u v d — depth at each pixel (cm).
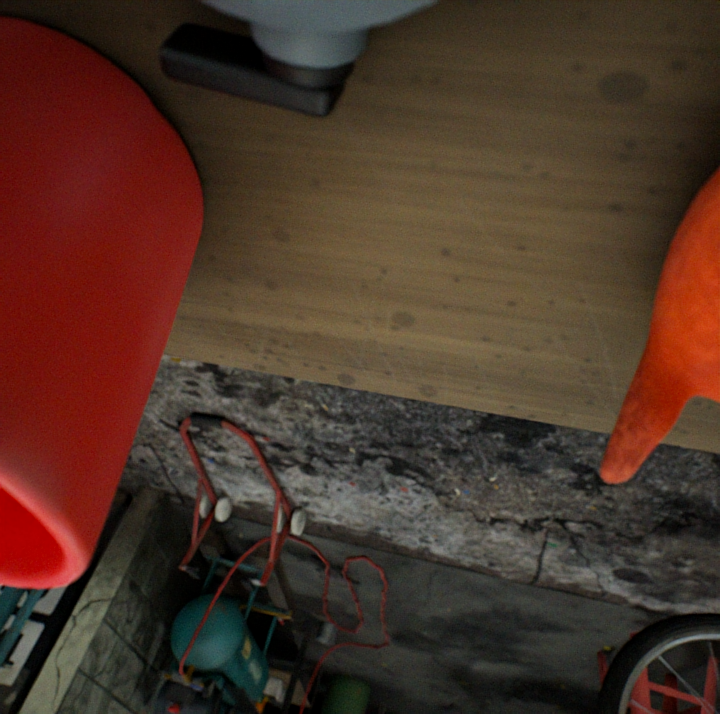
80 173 12.7
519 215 15.5
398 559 269.0
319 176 16.2
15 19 14.7
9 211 11.2
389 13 9.1
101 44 15.0
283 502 245.4
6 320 10.4
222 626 268.2
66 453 11.1
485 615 290.4
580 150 13.9
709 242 11.8
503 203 15.4
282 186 16.7
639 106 12.9
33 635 248.8
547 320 17.8
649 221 14.8
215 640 264.9
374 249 17.5
